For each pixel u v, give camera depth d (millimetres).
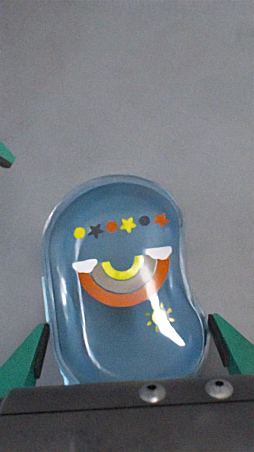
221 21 277
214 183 246
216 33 275
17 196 258
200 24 279
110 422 91
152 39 279
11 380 160
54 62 283
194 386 100
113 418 92
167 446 87
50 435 89
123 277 187
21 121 272
